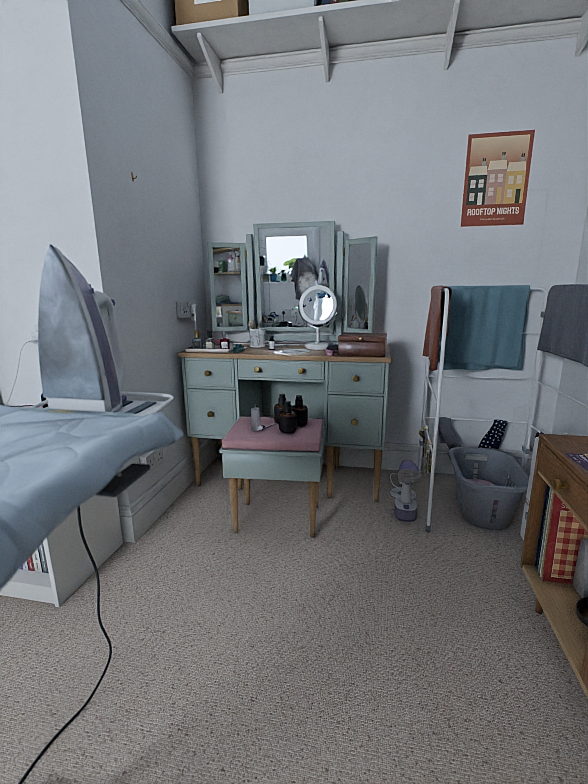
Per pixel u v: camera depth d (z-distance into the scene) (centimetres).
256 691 113.0
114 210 159.0
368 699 110.6
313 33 189.6
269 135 216.8
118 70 157.9
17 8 135.1
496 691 112.4
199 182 229.8
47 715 107.1
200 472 244.2
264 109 214.2
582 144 191.8
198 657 123.5
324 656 123.5
